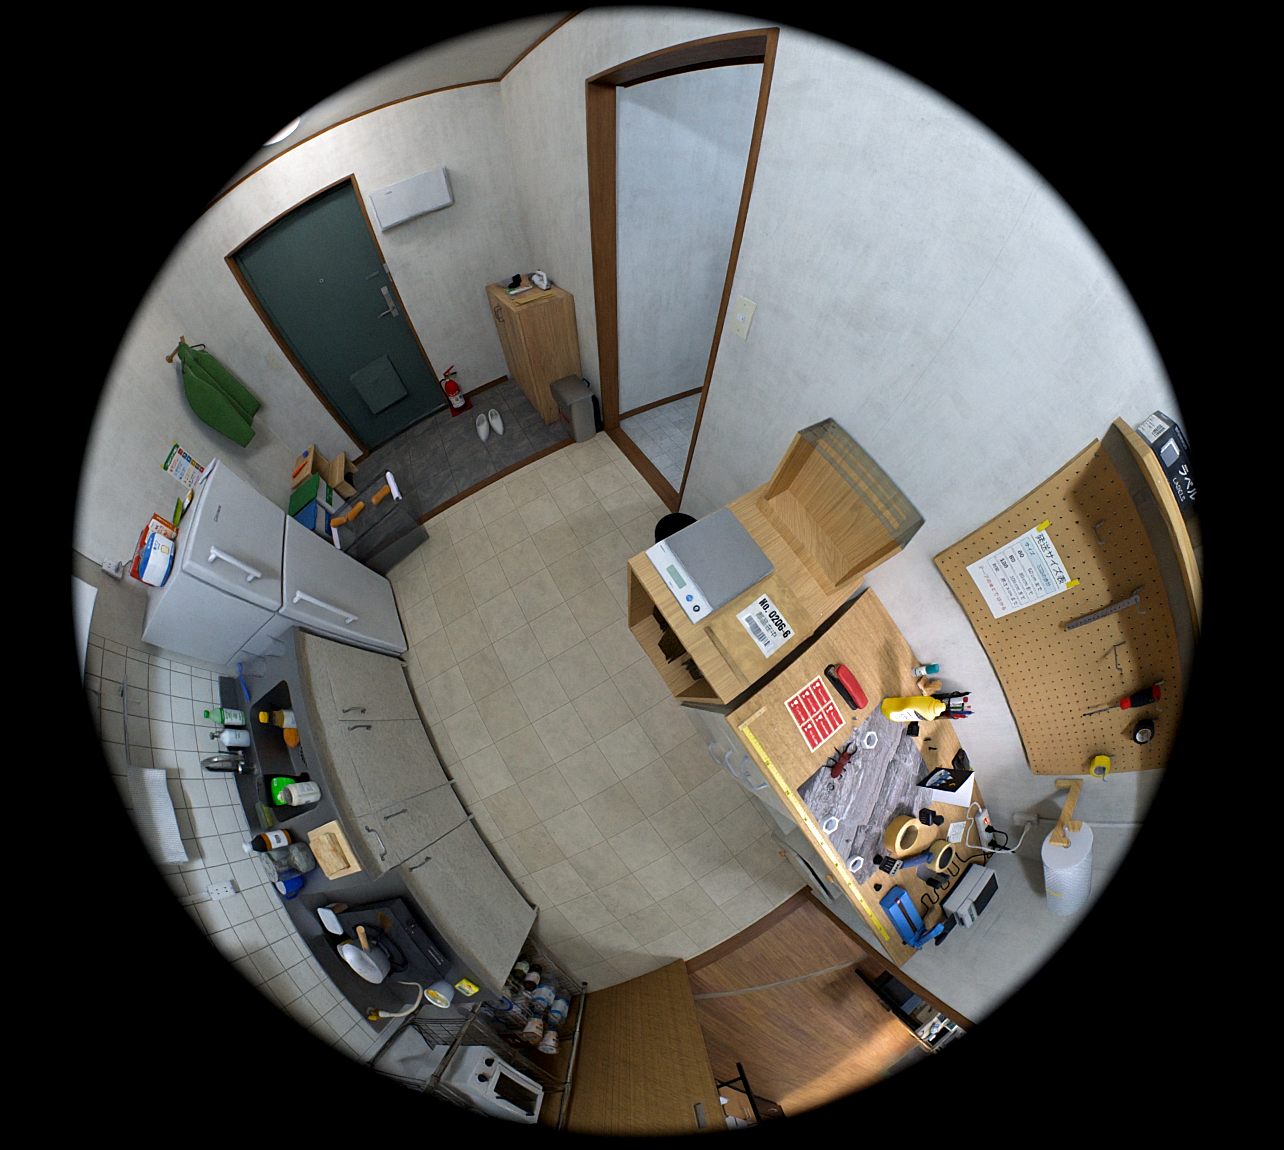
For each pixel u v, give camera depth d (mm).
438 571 1642
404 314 1341
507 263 1453
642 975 792
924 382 390
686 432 2086
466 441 2039
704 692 934
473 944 514
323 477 1744
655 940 910
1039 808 270
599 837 1157
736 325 708
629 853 1127
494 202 1005
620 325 1434
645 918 971
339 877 398
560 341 1561
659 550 781
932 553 555
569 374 1811
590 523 1779
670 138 529
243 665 592
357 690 922
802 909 946
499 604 1582
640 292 1292
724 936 909
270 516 696
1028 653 341
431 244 1047
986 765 491
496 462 1953
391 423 2038
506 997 438
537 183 821
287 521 800
